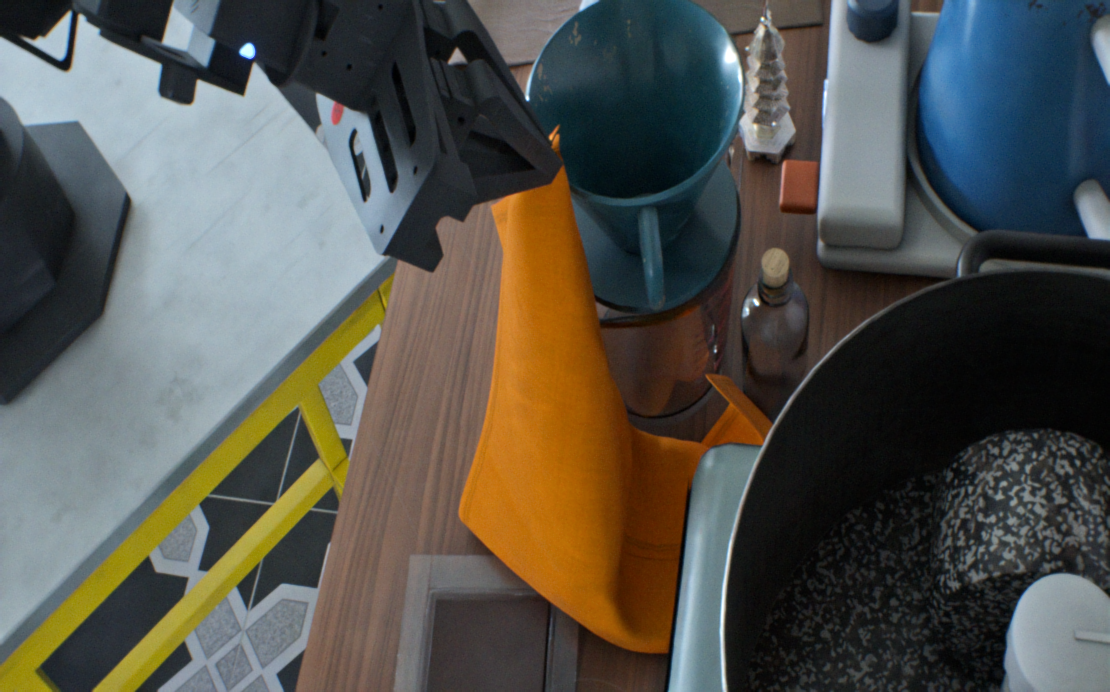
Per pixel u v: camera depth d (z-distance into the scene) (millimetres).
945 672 554
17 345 911
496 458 715
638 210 622
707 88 671
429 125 470
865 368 519
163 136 992
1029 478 492
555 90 673
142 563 1871
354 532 776
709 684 590
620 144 707
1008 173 733
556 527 678
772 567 555
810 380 492
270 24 481
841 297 797
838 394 518
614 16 679
